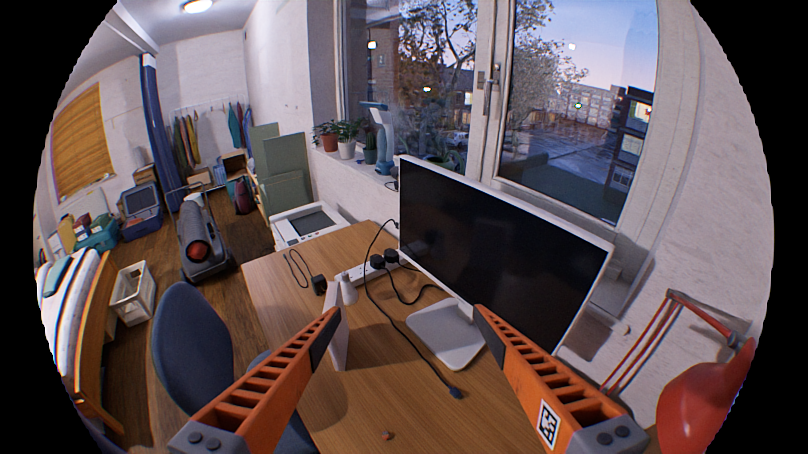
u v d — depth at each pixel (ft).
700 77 0.850
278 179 5.351
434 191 2.011
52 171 4.950
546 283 1.454
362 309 2.580
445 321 2.405
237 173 10.107
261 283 2.827
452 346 2.169
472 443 1.500
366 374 1.983
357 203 4.438
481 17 2.102
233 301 5.664
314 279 2.648
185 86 9.001
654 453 0.948
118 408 2.695
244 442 0.165
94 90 5.723
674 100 1.164
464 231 1.893
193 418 0.170
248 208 9.288
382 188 3.512
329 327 0.447
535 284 1.523
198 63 8.874
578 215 2.187
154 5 3.296
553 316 1.470
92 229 6.399
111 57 4.856
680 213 1.059
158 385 3.502
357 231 3.793
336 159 4.512
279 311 2.499
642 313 1.391
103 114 6.623
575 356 1.948
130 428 2.492
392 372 2.006
